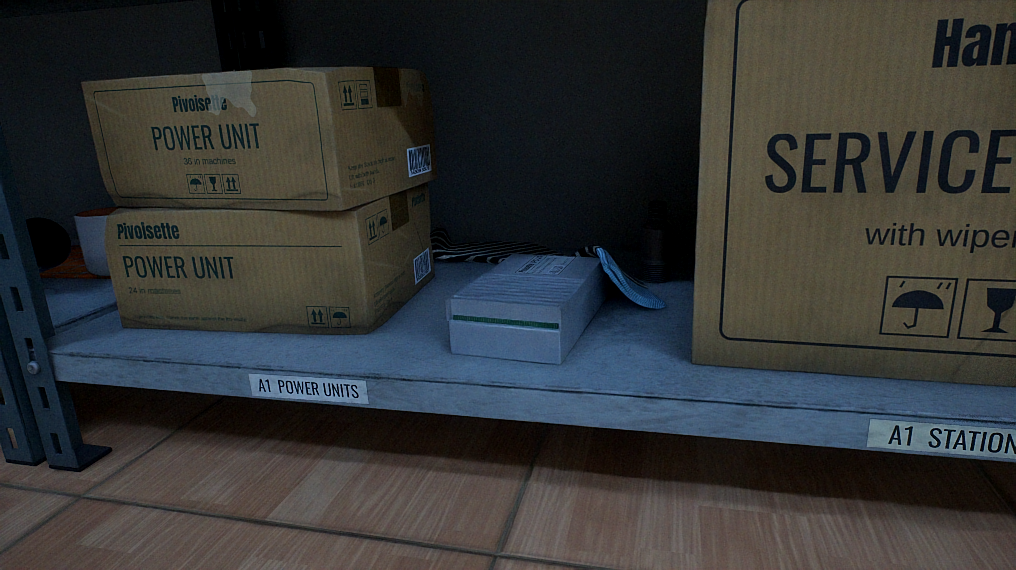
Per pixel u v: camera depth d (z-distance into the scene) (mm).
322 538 525
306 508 565
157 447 676
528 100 887
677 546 498
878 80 418
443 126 927
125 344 606
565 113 880
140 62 1018
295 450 659
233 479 613
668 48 825
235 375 554
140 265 624
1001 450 416
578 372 504
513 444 652
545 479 591
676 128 850
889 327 459
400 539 520
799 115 437
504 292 553
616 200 896
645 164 873
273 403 763
